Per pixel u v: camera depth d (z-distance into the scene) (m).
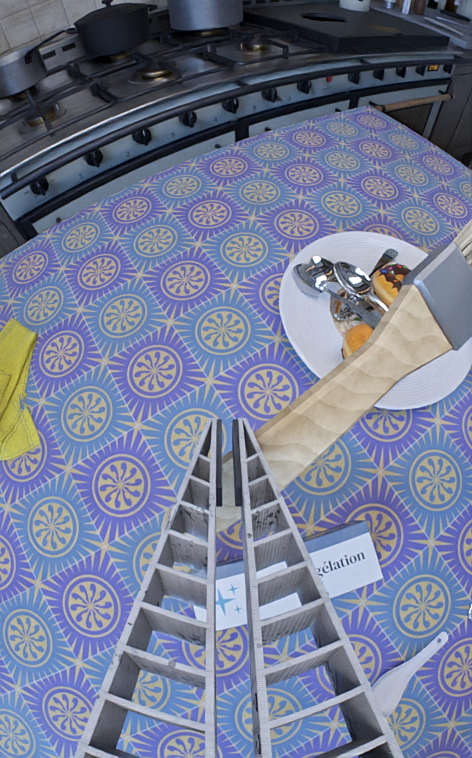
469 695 0.281
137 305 0.530
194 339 0.500
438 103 1.106
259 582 0.067
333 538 0.339
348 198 0.615
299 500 0.405
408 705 0.288
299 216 0.595
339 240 0.511
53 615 0.352
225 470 0.120
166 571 0.068
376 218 0.590
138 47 0.866
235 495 0.097
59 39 0.780
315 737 0.282
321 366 0.427
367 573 0.321
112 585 0.370
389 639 0.327
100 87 0.677
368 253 0.508
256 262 0.553
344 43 0.759
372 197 0.616
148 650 0.337
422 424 0.433
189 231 0.591
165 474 0.425
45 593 0.364
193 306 0.523
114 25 0.666
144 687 0.316
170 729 0.293
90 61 0.847
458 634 0.318
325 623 0.061
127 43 0.734
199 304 0.524
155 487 0.418
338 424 0.119
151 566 0.069
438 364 0.427
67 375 0.487
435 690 0.291
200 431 0.445
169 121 0.713
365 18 0.896
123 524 0.401
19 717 0.288
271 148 0.695
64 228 0.622
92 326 0.519
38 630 0.343
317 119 0.755
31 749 0.269
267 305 0.518
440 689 0.291
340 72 0.732
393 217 0.592
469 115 1.343
